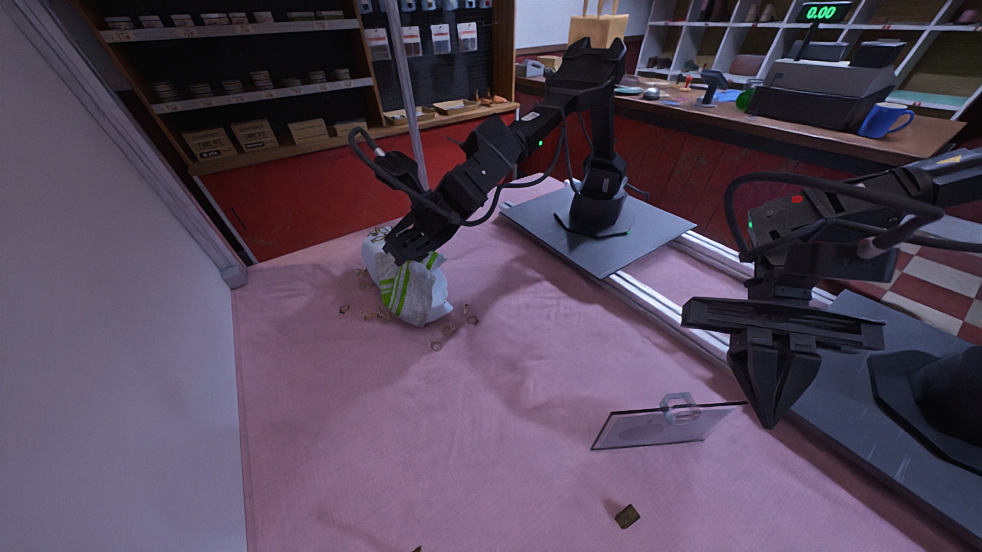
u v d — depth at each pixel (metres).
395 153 0.419
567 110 0.443
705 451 0.443
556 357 0.568
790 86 1.220
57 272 0.303
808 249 0.231
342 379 0.546
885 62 1.029
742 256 0.326
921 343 0.514
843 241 0.323
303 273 0.771
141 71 1.376
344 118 1.910
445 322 0.638
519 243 0.842
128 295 0.384
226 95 1.399
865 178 0.292
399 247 0.406
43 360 0.251
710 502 0.398
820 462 0.429
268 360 0.580
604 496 0.406
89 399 0.273
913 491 0.362
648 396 0.507
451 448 0.456
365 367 0.563
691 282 0.708
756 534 0.373
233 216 1.628
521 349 0.583
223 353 0.551
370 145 0.406
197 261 0.628
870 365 0.481
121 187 0.485
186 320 0.485
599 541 0.372
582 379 0.533
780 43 2.256
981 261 1.980
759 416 0.290
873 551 0.359
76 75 0.476
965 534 0.361
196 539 0.312
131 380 0.327
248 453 0.458
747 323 0.297
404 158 0.417
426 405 0.506
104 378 0.297
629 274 0.734
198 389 0.431
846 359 0.495
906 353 0.490
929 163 0.275
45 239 0.307
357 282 0.740
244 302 0.699
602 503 0.401
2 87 0.346
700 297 0.310
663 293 0.684
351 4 1.491
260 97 1.464
